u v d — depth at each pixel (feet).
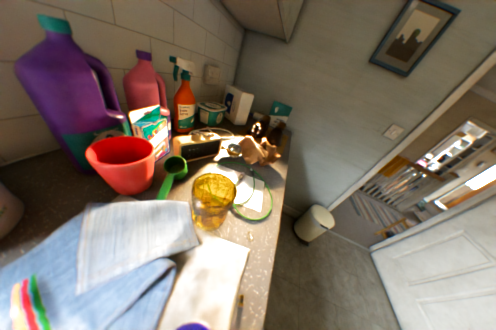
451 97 1.964
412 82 2.111
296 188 4.301
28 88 0.493
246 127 2.583
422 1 1.574
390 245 4.182
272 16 1.663
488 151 6.747
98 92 0.684
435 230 3.160
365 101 2.529
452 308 2.328
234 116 2.452
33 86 0.490
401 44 1.909
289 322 2.589
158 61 1.383
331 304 3.042
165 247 0.643
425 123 2.286
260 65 2.878
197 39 1.699
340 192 3.798
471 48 1.626
